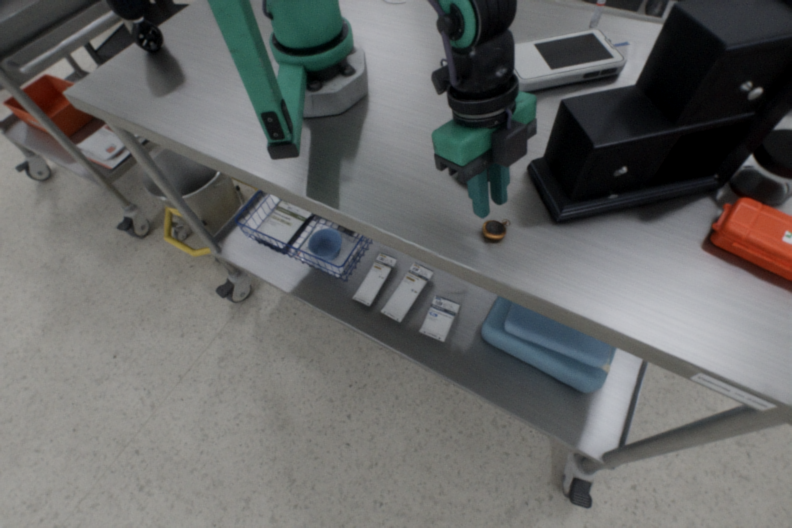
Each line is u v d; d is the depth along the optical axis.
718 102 0.444
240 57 0.443
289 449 1.263
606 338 0.485
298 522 1.158
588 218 0.547
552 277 0.505
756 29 0.391
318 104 0.687
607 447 0.927
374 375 1.362
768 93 0.447
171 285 1.627
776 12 0.404
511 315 0.975
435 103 0.702
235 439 1.293
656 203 0.551
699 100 0.434
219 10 0.401
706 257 0.501
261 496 1.201
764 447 1.154
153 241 1.757
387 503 1.163
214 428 1.317
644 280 0.492
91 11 1.296
